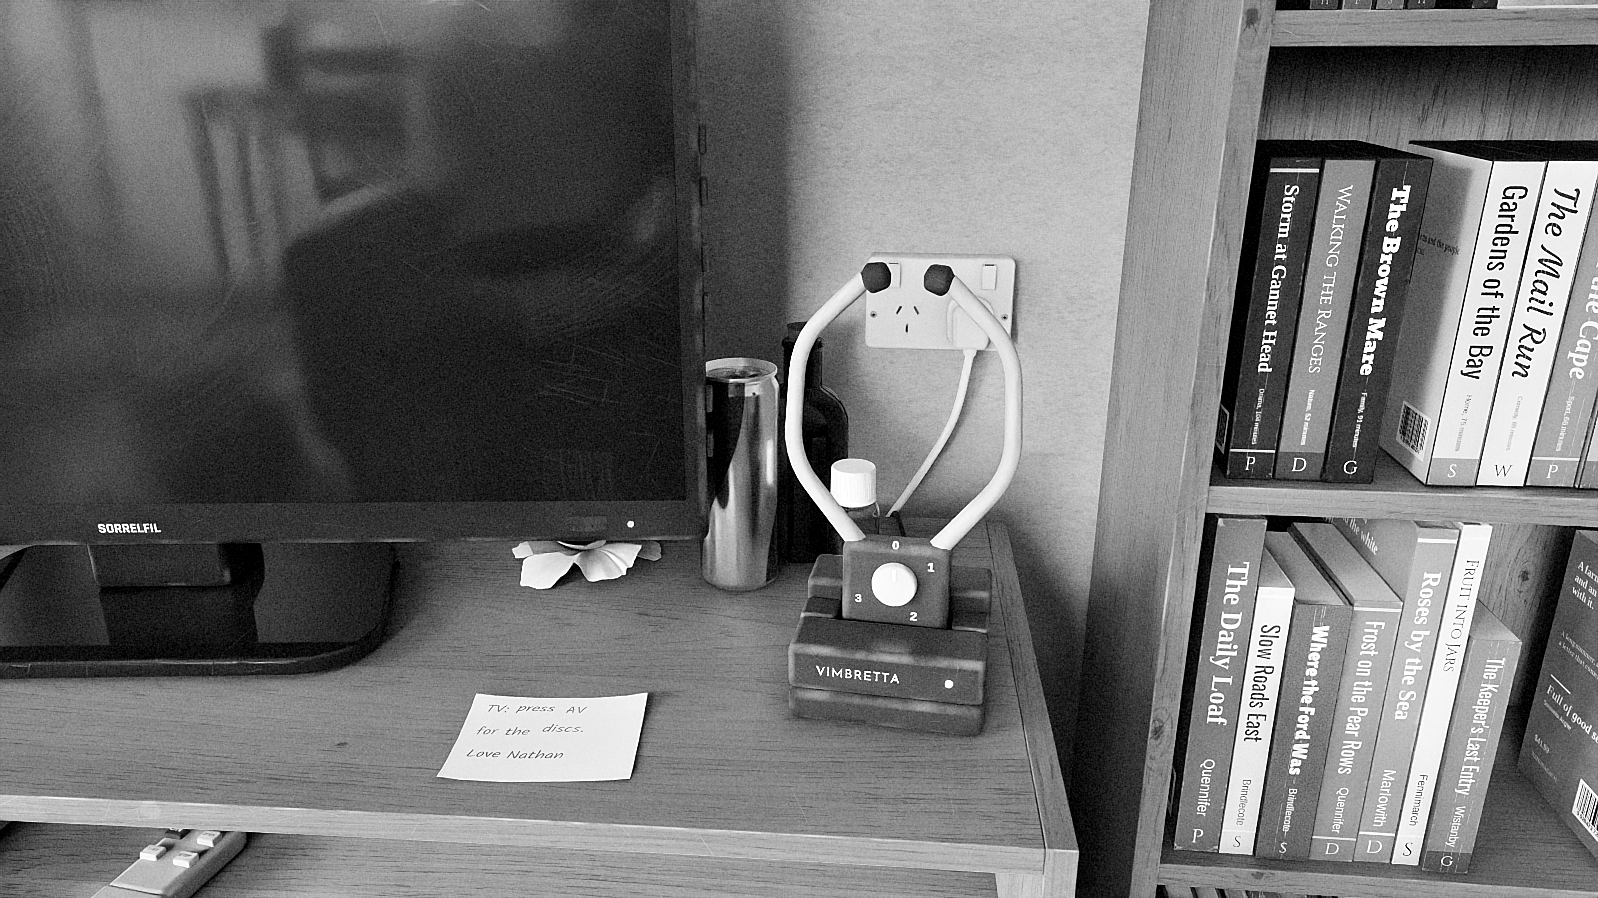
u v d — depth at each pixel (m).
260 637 0.722
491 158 0.671
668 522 0.752
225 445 0.726
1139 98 0.871
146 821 0.596
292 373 0.711
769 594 0.809
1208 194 0.662
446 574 0.837
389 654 0.730
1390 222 0.658
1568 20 0.606
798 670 0.646
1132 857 0.803
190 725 0.656
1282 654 0.758
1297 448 0.708
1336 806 0.792
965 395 0.960
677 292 0.700
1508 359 0.680
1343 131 0.851
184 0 0.639
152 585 0.784
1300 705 0.765
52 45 0.645
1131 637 0.825
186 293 0.693
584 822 0.576
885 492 0.995
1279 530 0.959
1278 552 0.821
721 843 0.573
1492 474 0.704
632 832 0.575
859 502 0.791
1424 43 0.615
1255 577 0.741
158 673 0.698
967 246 0.918
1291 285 0.675
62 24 0.642
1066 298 0.926
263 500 0.739
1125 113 0.875
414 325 0.703
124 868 0.784
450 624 0.767
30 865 0.788
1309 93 0.844
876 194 0.910
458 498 0.742
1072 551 0.999
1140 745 0.788
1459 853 0.792
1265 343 0.688
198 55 0.648
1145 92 0.837
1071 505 0.985
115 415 0.718
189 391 0.714
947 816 0.581
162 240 0.682
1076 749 1.036
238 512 0.742
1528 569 0.953
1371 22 0.613
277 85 0.655
